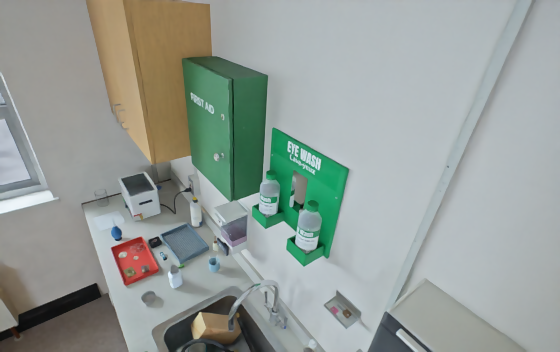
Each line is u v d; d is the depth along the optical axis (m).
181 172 2.041
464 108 0.528
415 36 0.561
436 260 0.655
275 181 1.078
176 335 1.326
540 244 0.492
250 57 1.011
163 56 1.114
